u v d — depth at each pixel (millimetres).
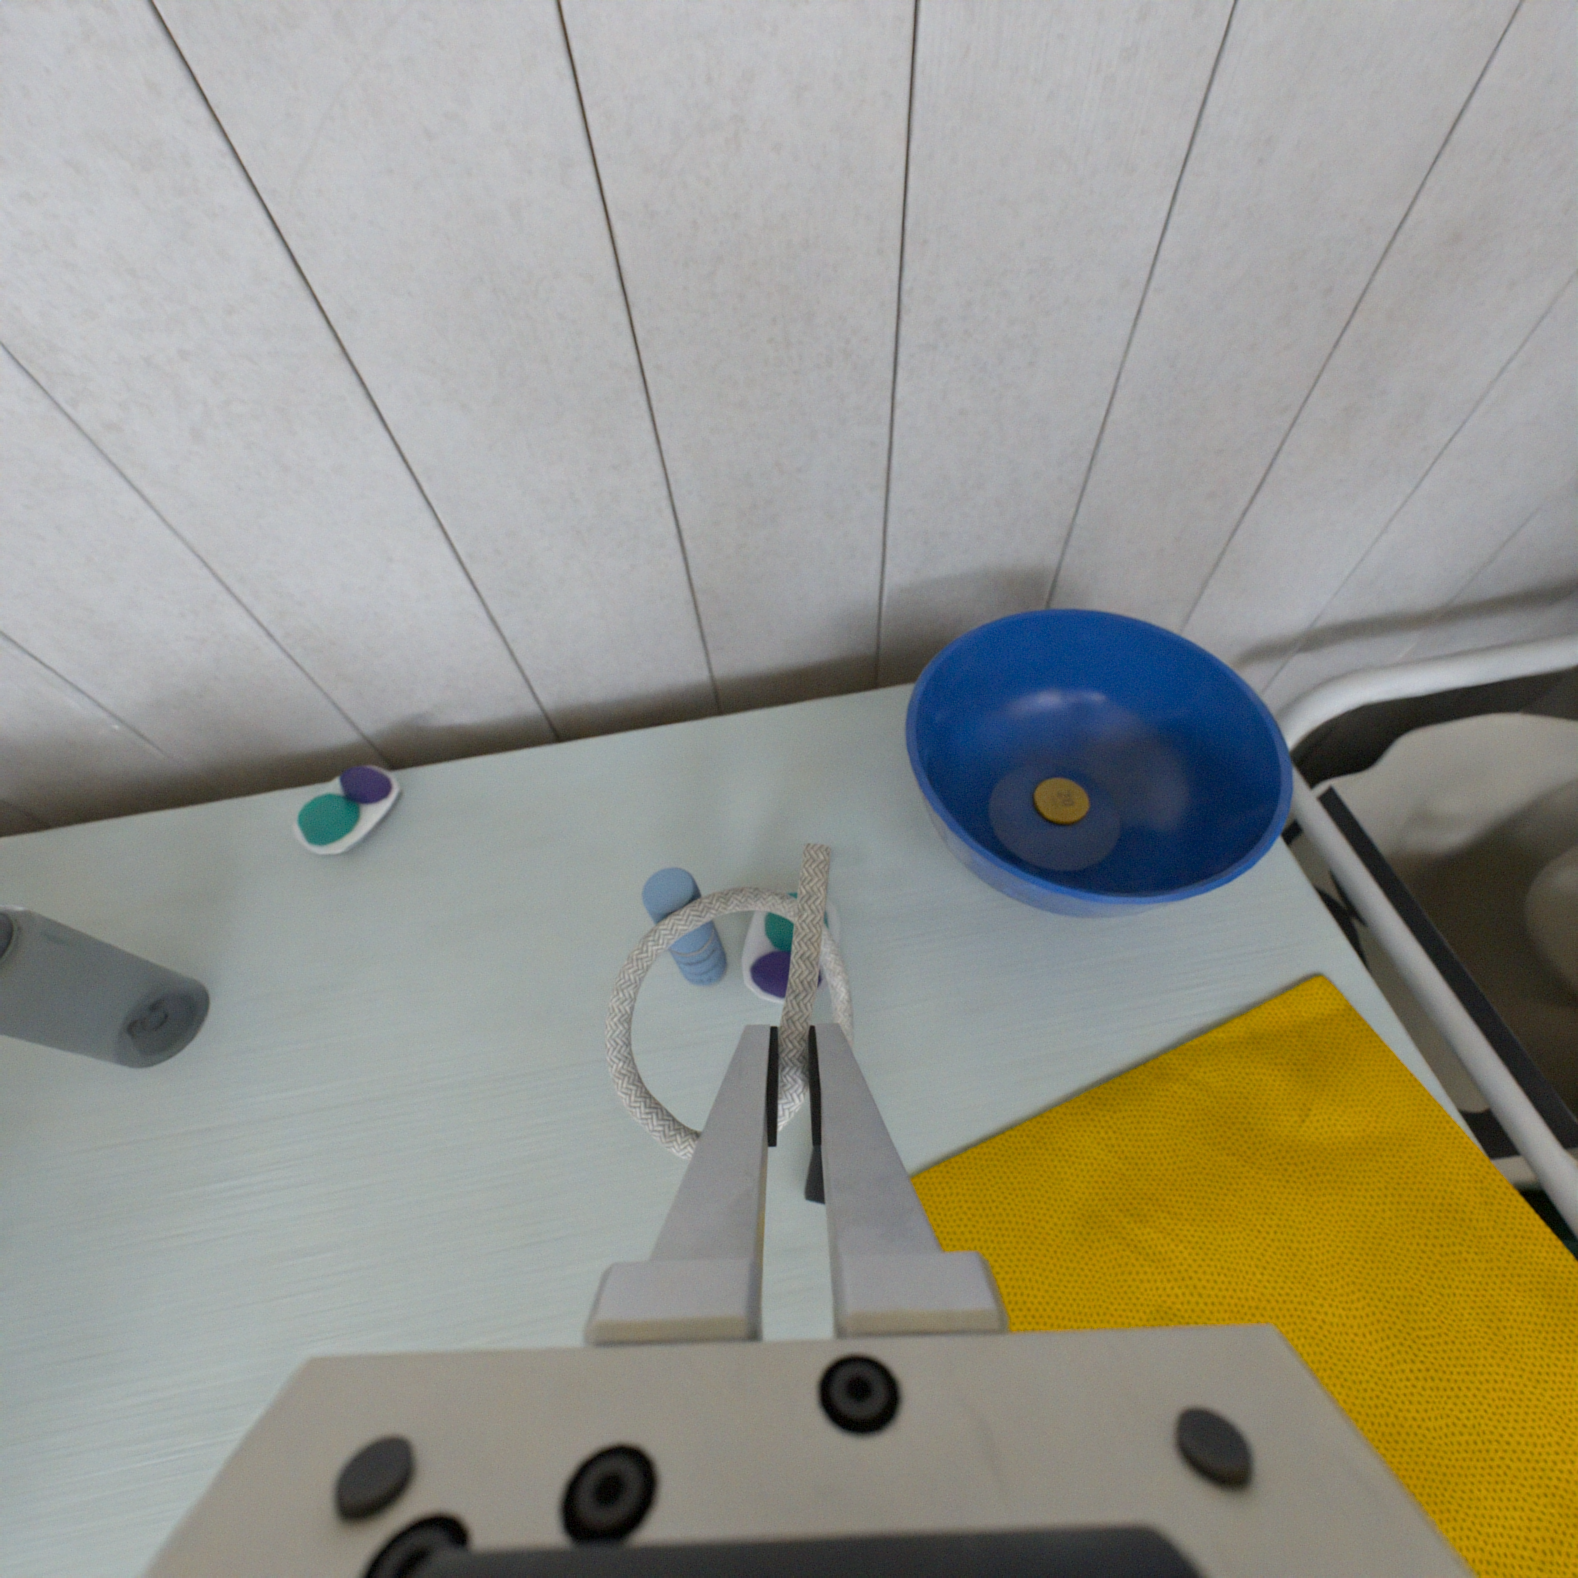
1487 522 381
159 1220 228
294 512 261
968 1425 66
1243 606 402
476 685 347
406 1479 61
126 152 179
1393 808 515
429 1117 241
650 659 354
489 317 222
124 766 350
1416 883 621
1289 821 436
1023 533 330
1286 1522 58
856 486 294
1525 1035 568
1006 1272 209
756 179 206
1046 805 288
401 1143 237
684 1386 70
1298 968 255
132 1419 200
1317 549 374
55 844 311
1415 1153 220
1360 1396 190
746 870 287
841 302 236
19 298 198
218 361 219
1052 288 244
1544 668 375
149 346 212
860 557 325
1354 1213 212
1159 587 377
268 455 243
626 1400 69
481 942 276
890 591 345
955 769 288
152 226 191
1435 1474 181
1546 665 374
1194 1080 235
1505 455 344
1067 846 280
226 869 299
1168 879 251
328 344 220
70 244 191
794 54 186
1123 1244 211
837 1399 68
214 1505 60
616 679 361
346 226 198
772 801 305
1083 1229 213
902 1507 59
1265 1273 205
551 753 325
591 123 190
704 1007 257
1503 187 244
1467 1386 190
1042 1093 236
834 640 366
